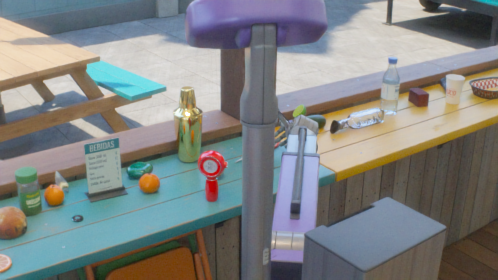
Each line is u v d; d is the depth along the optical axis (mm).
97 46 6800
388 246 1096
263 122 1029
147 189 1820
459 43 7217
